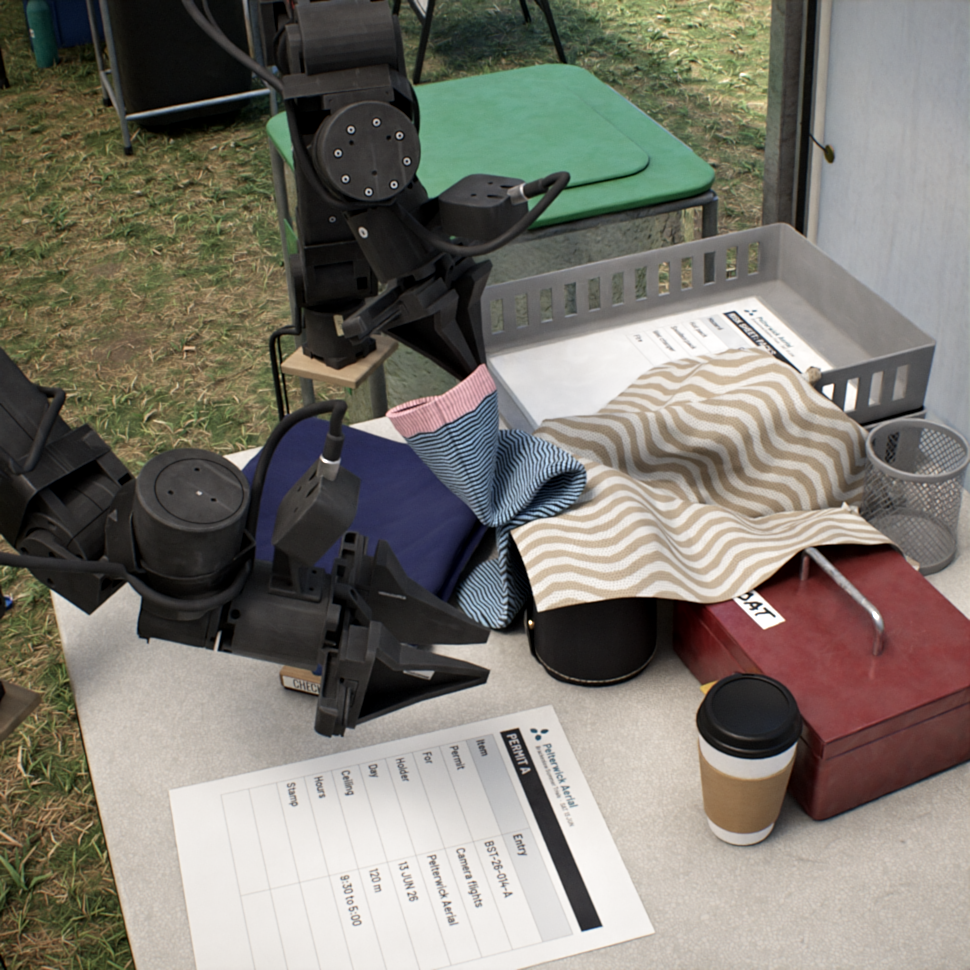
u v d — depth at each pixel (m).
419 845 0.990
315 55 0.968
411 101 0.982
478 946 0.919
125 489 0.837
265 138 3.952
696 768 1.035
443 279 1.027
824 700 0.969
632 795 1.018
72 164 3.887
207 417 2.812
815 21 1.448
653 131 1.767
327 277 1.403
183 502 0.804
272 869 0.977
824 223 1.585
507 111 1.823
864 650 1.006
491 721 1.082
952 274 1.385
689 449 1.171
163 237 3.487
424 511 1.254
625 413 1.165
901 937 0.906
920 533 1.168
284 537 0.819
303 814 1.016
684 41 4.391
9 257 3.449
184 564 0.811
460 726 1.080
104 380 2.963
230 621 0.848
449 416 1.048
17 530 0.866
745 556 1.082
